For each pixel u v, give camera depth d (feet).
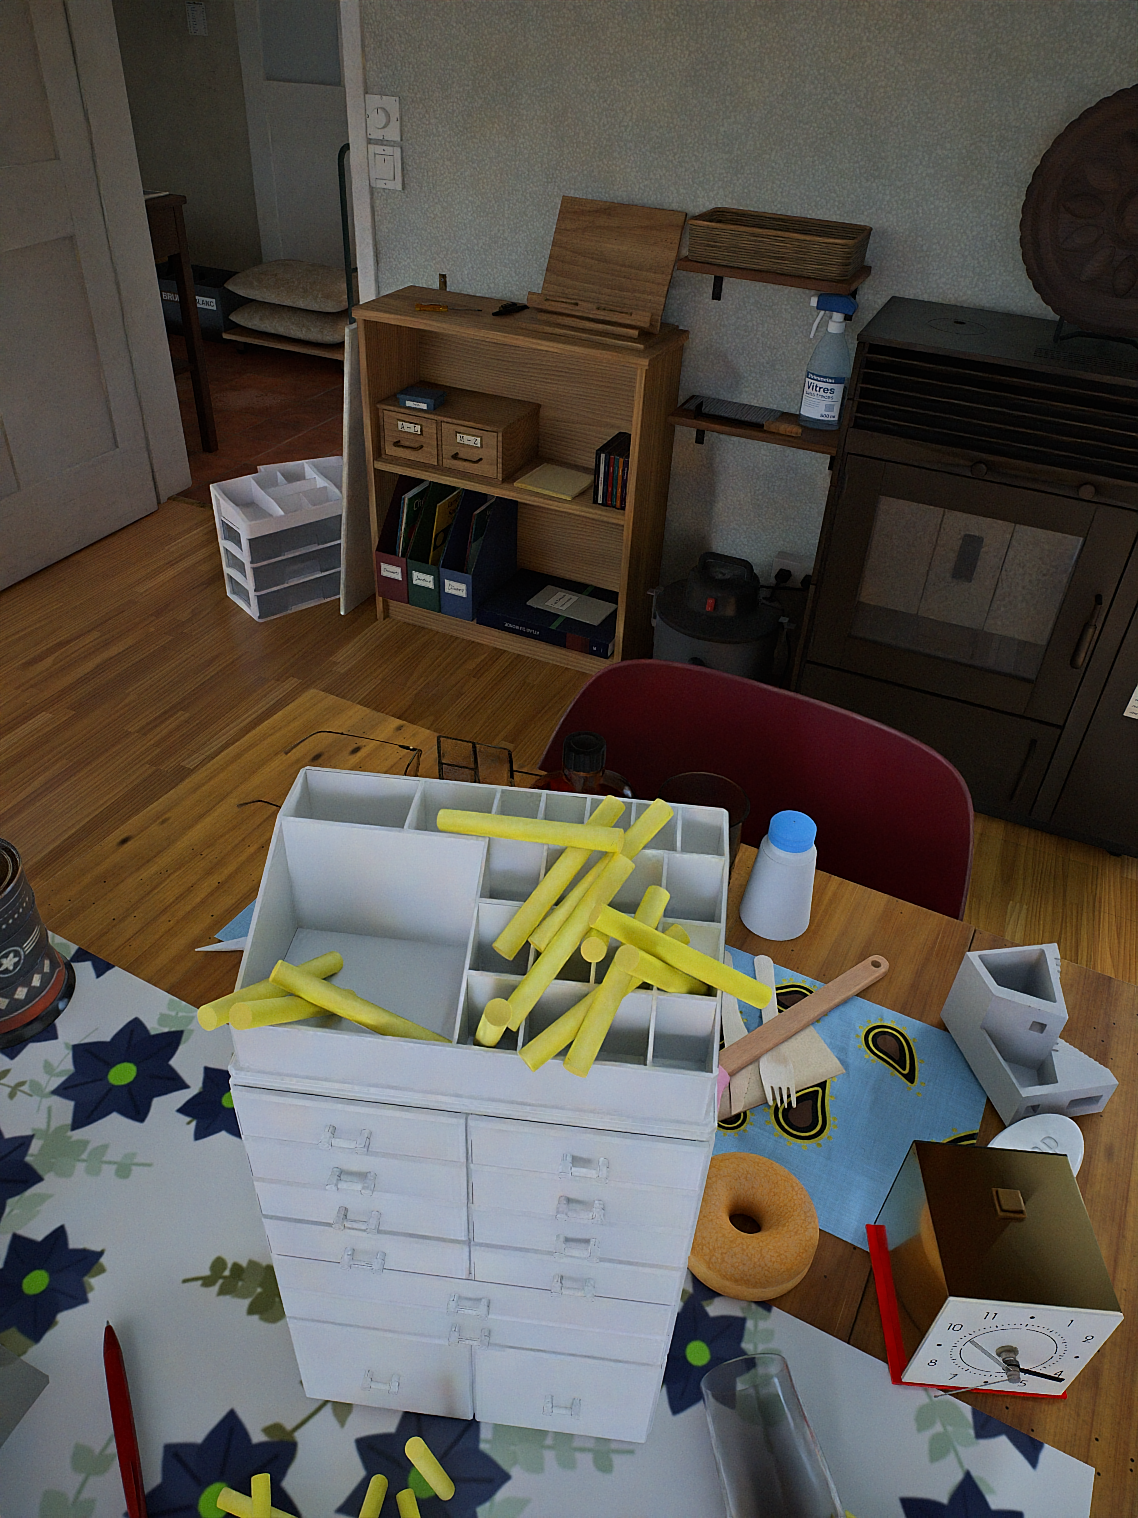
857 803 3.840
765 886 2.950
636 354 7.128
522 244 7.875
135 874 3.124
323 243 15.307
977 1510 1.891
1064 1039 2.782
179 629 9.063
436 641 9.087
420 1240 1.607
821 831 3.960
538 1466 1.921
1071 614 6.301
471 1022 1.466
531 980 1.368
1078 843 7.305
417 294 8.162
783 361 7.541
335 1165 1.503
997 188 6.451
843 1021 2.797
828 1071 2.656
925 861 3.672
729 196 7.110
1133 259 5.669
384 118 7.707
